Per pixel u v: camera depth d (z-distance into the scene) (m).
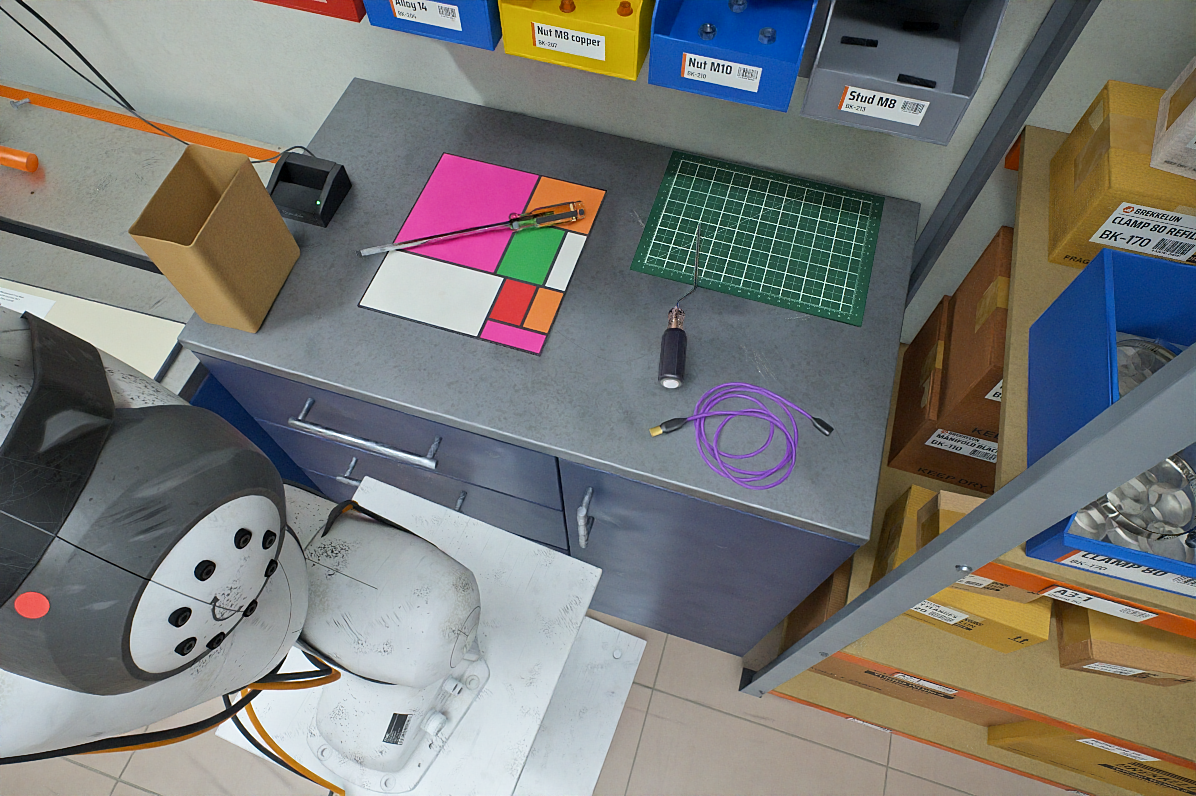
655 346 0.914
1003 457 0.675
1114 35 0.771
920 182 1.003
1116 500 0.620
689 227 0.995
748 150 1.045
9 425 0.223
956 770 1.501
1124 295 0.664
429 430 0.932
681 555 1.050
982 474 1.107
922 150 0.959
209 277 0.822
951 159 0.957
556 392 0.885
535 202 1.016
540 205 1.014
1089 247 0.744
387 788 0.808
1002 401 0.710
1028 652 1.044
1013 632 0.966
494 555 0.934
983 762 1.438
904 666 1.036
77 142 1.289
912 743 1.525
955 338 1.033
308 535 0.548
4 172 1.257
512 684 0.863
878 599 0.803
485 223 1.000
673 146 1.081
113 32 1.240
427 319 0.929
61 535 0.214
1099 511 0.622
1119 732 0.996
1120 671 0.989
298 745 0.835
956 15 0.775
